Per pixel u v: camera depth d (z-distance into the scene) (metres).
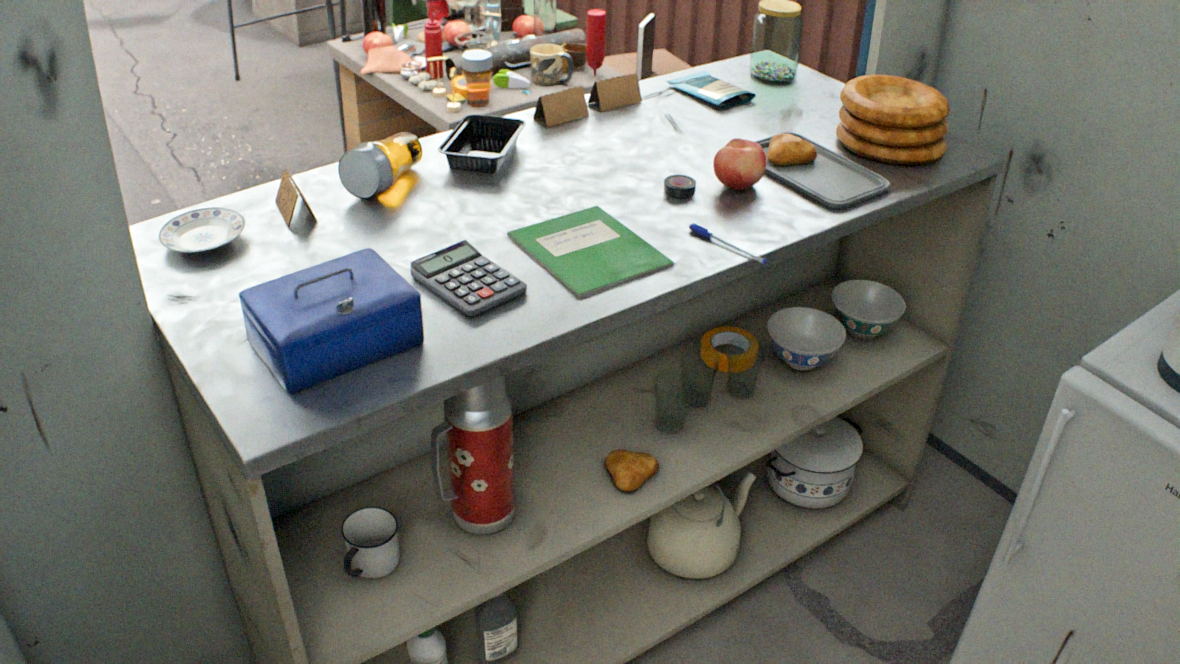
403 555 1.669
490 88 3.014
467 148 1.862
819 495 2.297
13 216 1.204
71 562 1.511
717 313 2.188
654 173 1.798
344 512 1.743
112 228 1.300
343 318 1.286
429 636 1.811
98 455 1.454
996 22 2.062
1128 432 1.456
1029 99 2.065
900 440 2.387
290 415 1.256
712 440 1.915
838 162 1.849
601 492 1.799
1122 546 1.525
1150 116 1.842
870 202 1.737
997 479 2.500
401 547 1.683
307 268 1.380
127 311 1.373
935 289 2.147
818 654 2.118
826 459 2.265
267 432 1.229
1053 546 1.649
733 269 1.558
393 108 3.517
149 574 1.620
